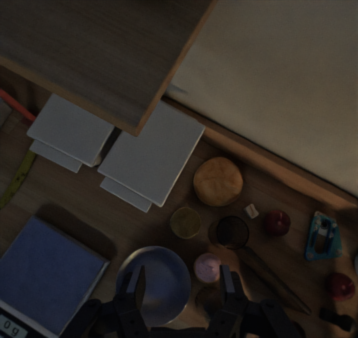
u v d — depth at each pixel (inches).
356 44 13.05
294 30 13.93
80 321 6.72
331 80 15.48
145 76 9.08
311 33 13.64
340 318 23.25
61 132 21.55
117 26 9.40
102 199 26.04
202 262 23.59
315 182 24.88
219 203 25.28
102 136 21.77
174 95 24.88
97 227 25.45
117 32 9.35
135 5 9.65
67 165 21.15
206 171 25.52
